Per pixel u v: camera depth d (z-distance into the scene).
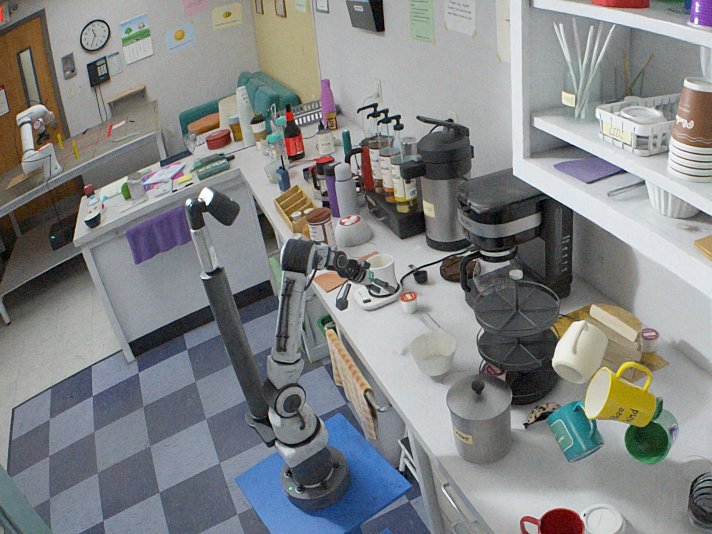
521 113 1.171
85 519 2.045
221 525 2.084
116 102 3.906
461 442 1.266
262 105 3.663
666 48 1.144
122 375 2.702
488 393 1.233
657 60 1.181
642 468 1.292
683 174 0.945
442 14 1.807
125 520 2.062
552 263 1.612
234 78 4.516
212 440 2.392
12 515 1.421
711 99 0.855
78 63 3.435
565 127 1.124
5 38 2.770
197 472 2.263
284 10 3.326
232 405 2.547
